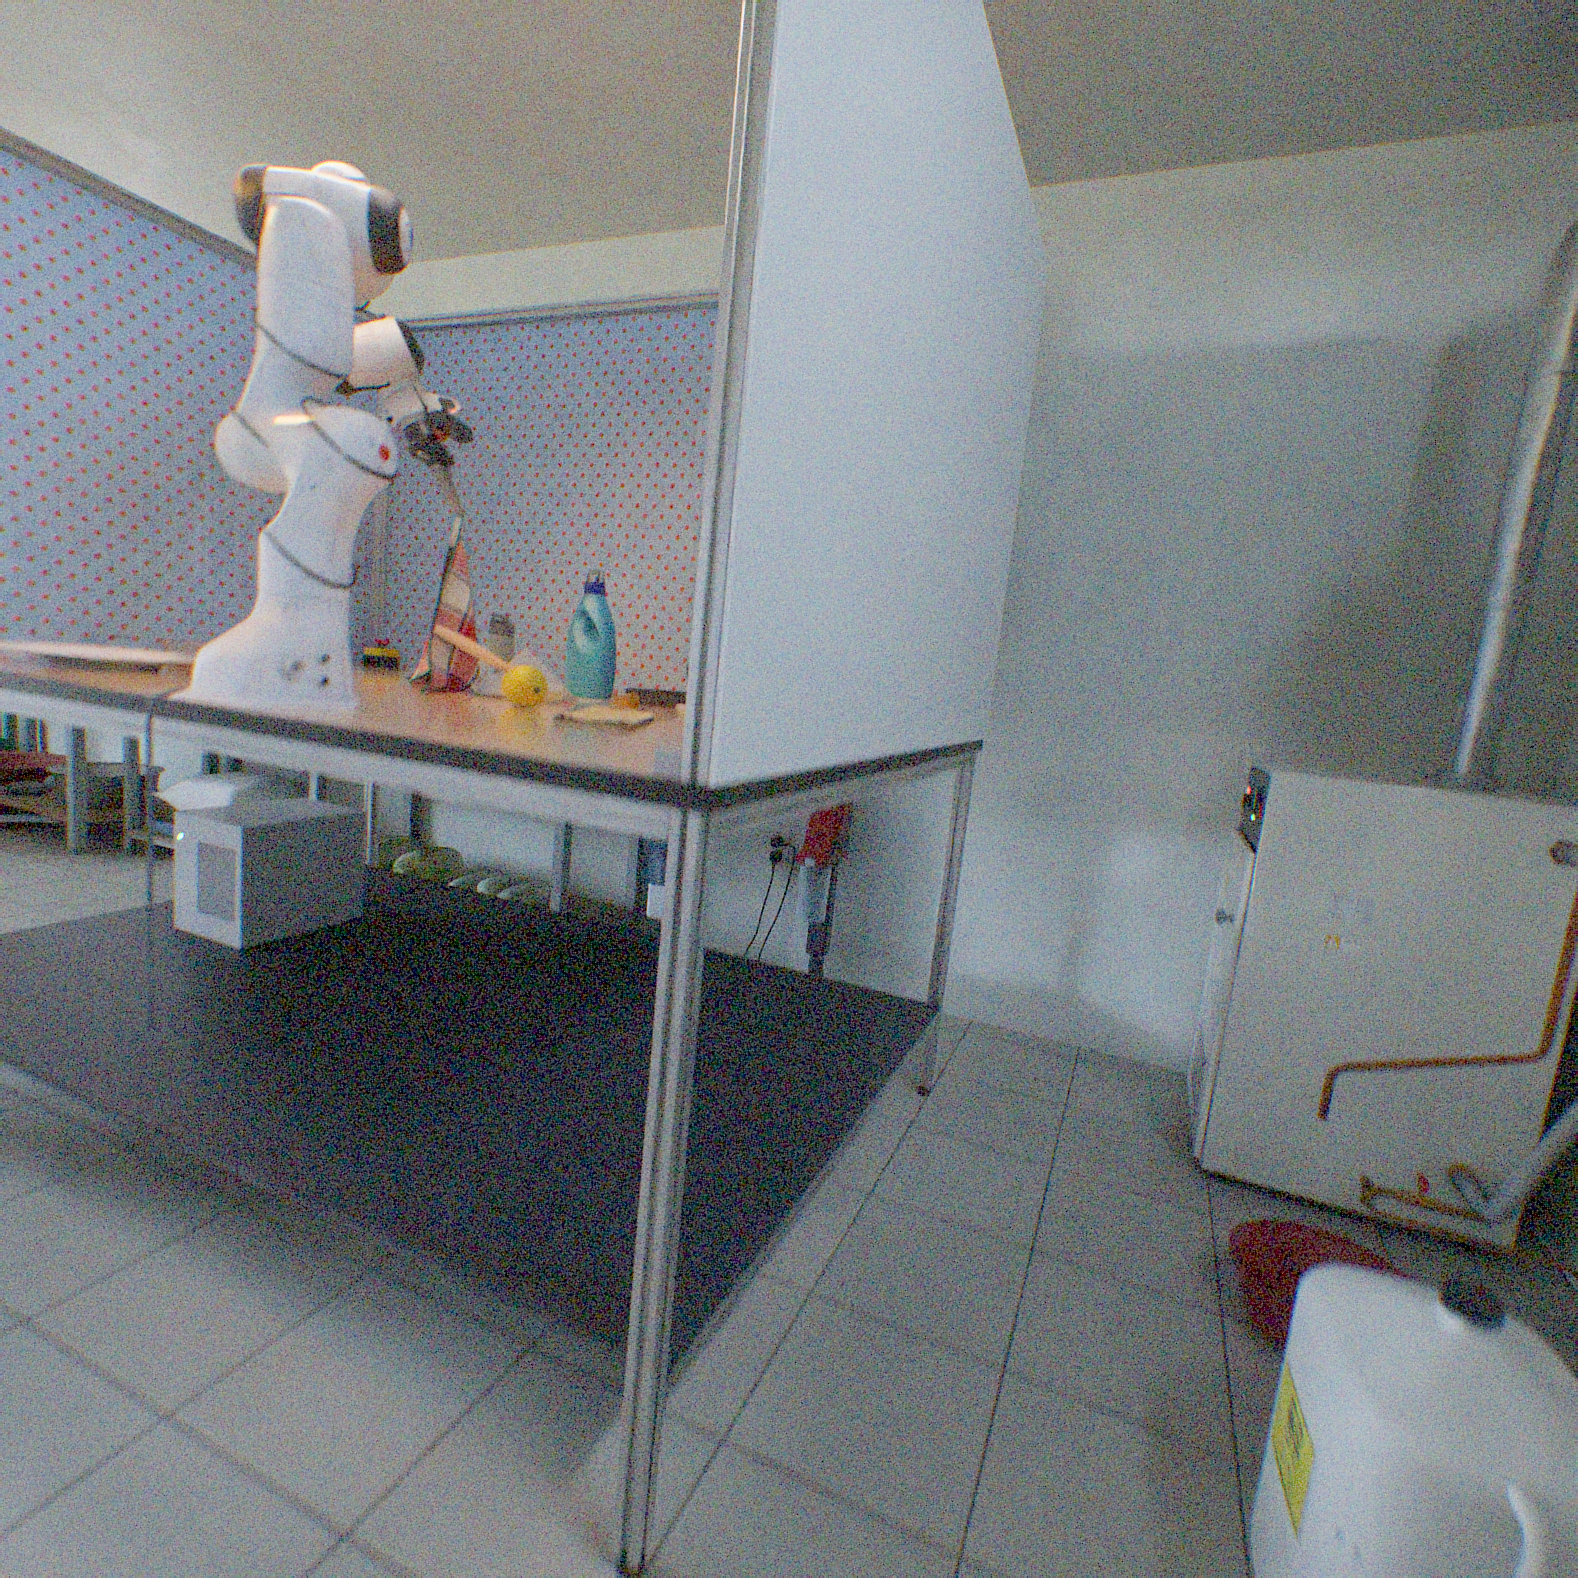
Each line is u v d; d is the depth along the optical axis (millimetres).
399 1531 936
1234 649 2180
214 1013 1604
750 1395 1155
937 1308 1350
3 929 2499
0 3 1953
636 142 2242
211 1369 1113
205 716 1036
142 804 3588
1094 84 1866
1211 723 2216
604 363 2254
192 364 2073
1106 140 2048
